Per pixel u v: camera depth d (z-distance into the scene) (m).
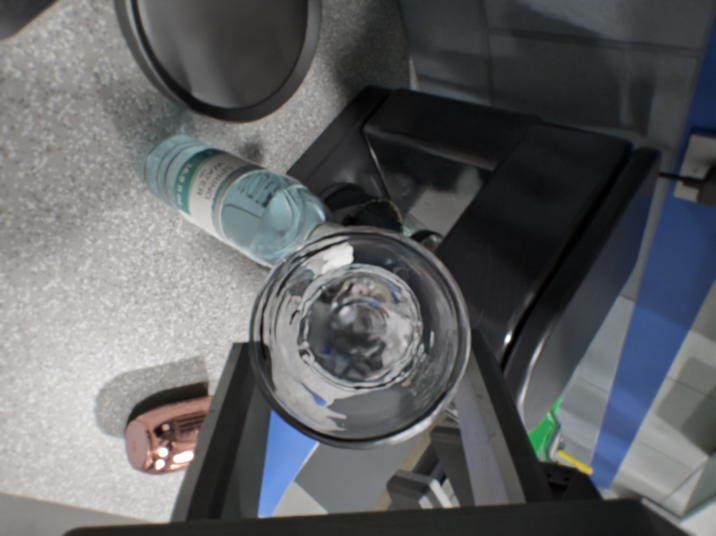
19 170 0.331
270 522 0.075
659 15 0.385
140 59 0.348
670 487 1.262
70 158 0.352
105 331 0.426
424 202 0.552
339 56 0.505
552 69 0.486
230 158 0.347
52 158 0.343
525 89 0.527
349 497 1.215
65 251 0.374
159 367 0.487
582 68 0.464
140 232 0.415
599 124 0.503
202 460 0.099
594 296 0.397
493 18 0.482
